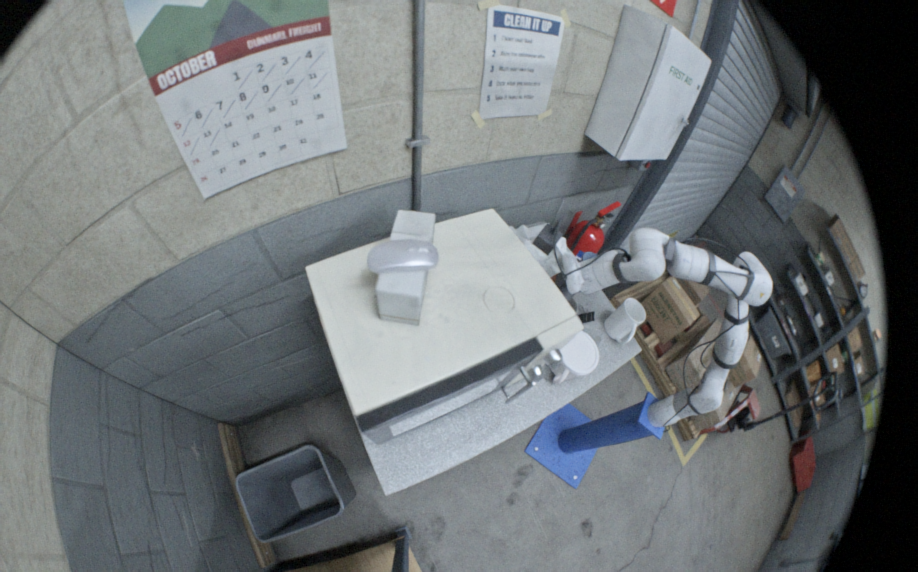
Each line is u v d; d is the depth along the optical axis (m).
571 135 0.676
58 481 0.315
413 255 0.439
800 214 0.808
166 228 0.466
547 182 0.834
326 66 0.356
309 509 1.353
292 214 0.604
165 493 0.734
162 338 0.707
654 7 0.242
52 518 0.235
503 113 0.556
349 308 0.536
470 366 0.485
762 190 1.235
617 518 1.237
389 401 0.461
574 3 0.295
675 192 1.135
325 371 1.381
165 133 0.319
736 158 1.033
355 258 0.590
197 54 0.239
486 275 0.565
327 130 0.464
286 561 1.211
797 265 1.043
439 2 0.298
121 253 0.440
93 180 0.288
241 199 0.510
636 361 1.688
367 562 1.078
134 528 0.506
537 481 1.397
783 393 1.273
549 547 1.215
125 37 0.137
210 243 0.556
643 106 0.444
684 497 1.207
